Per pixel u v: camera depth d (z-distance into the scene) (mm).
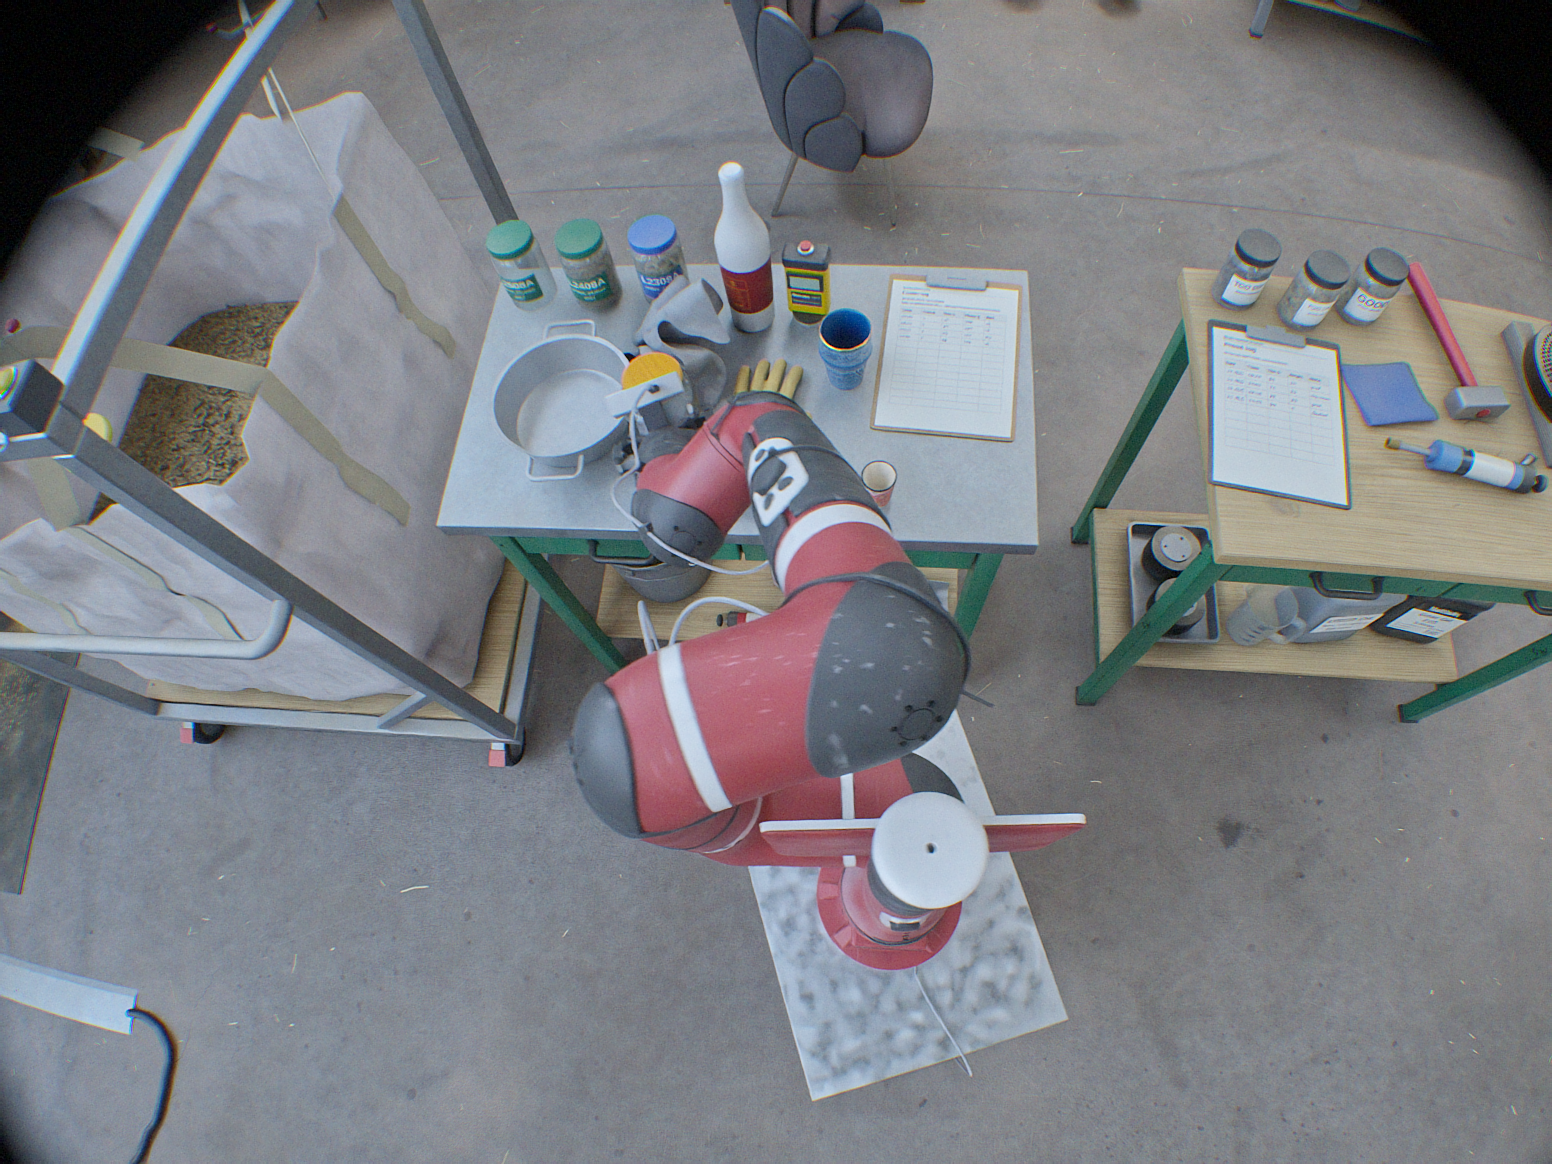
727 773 433
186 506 848
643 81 2721
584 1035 1797
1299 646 1773
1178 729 1924
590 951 1851
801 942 1123
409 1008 1833
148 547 1119
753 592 1886
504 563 1914
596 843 1924
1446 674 1732
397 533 1412
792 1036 1773
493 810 1961
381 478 1358
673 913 1866
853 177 2506
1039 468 2151
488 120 2715
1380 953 1741
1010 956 1102
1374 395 1162
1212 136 2505
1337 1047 1689
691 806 447
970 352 1245
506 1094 1767
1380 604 1558
